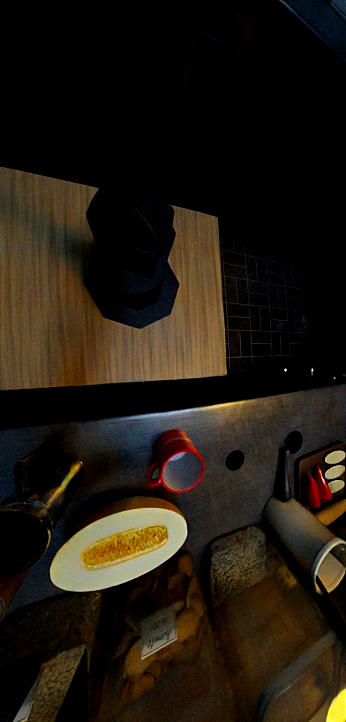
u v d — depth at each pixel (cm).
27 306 28.4
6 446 24.6
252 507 40.4
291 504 38.5
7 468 24.7
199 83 53.0
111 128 10.8
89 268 30.7
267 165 79.4
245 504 39.7
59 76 49.3
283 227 121.0
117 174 13.5
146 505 25.4
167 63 48.6
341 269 187.0
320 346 175.8
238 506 39.0
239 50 46.7
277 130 66.0
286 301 158.4
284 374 88.6
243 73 51.1
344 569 30.2
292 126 64.7
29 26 40.7
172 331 37.1
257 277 146.7
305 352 168.1
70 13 7.0
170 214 30.9
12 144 64.6
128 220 17.3
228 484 37.9
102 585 22.9
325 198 97.5
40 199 28.3
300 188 91.4
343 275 188.4
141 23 7.5
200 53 47.0
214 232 39.8
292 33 43.3
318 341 174.5
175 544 26.5
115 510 24.0
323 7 43.9
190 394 60.3
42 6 38.3
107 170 13.3
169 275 35.7
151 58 47.5
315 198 97.6
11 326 27.7
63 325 30.3
